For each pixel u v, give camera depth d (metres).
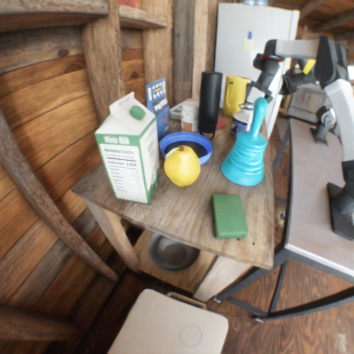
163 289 0.883
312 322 0.612
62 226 0.434
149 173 0.352
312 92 2.676
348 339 0.454
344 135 0.273
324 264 0.239
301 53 0.326
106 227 0.566
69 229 0.464
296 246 0.263
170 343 0.417
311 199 0.353
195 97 1.590
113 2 0.327
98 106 0.591
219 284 0.496
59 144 0.504
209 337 0.429
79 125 0.564
